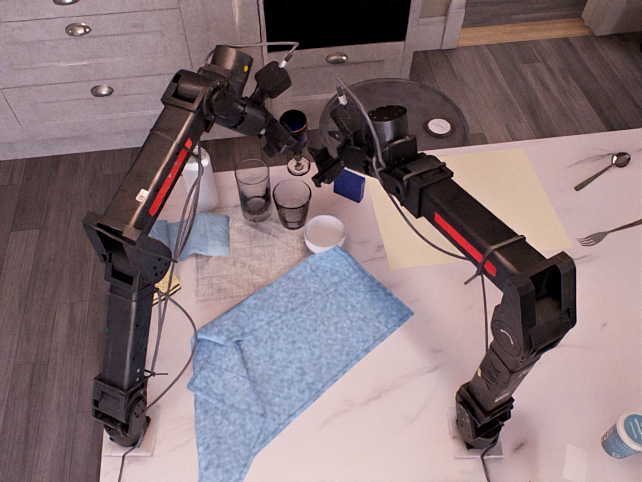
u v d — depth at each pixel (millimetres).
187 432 972
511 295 617
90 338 2078
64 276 2241
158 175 731
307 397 1005
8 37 2083
